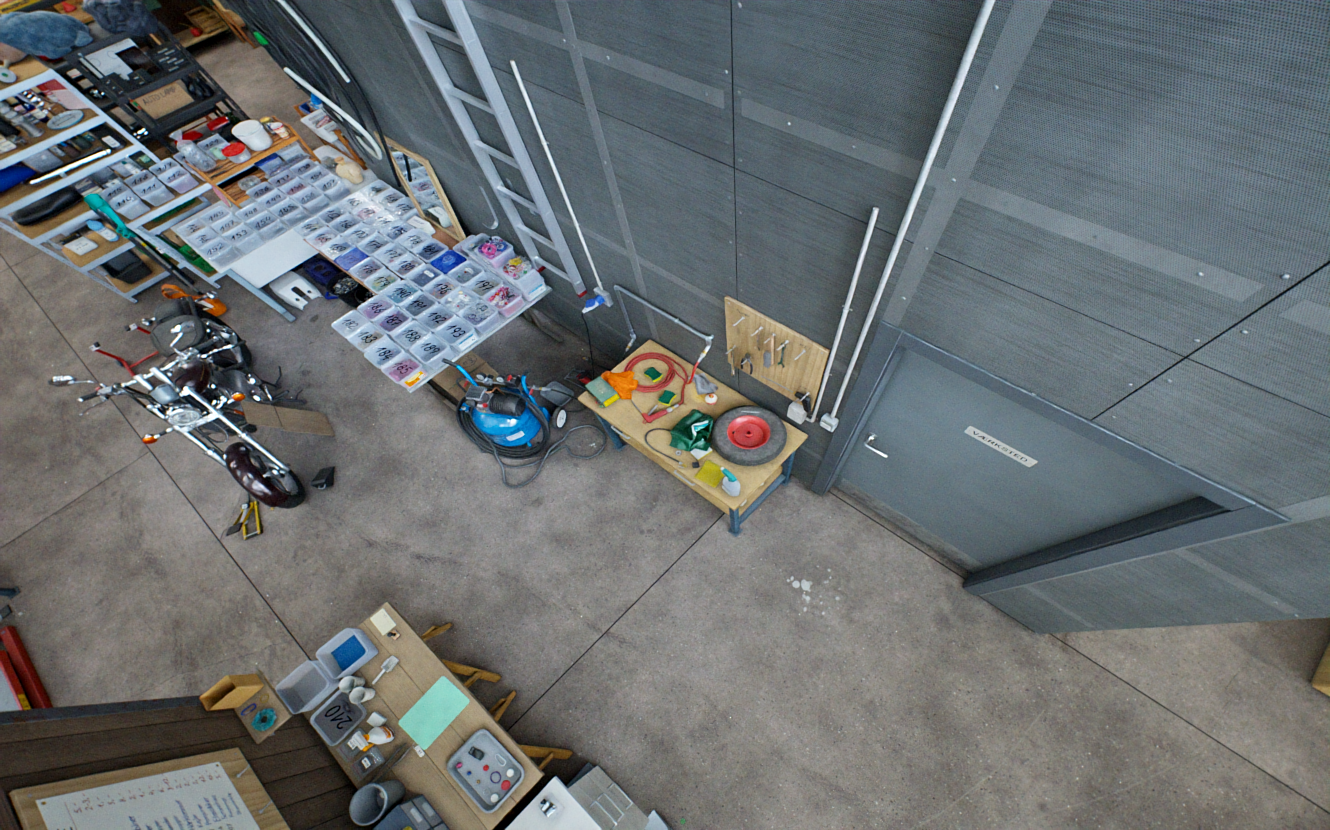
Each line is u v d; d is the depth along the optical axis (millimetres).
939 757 2874
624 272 2870
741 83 1421
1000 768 2828
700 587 3420
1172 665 2993
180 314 4030
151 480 4174
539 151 2427
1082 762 2811
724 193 1821
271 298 5012
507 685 3230
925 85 1124
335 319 4868
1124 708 2913
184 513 4004
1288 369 1102
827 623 3251
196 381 3547
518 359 4461
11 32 3935
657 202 2130
